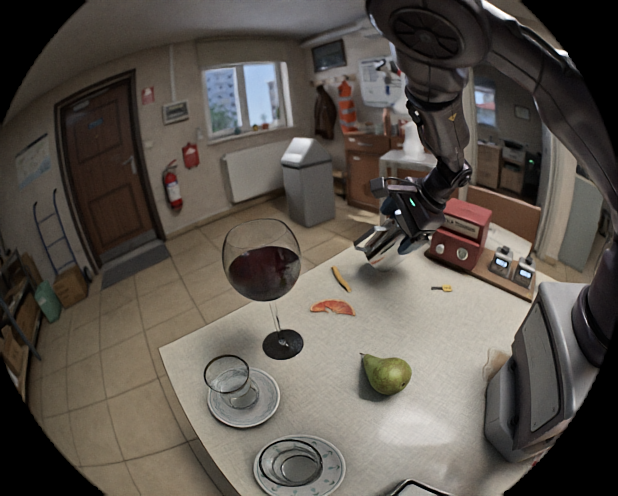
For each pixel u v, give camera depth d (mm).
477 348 316
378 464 191
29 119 806
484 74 2620
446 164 287
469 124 1661
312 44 2563
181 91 2089
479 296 424
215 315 1509
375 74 2181
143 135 2018
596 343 56
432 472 152
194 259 2167
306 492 159
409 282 511
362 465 195
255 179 2972
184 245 2443
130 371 1037
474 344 326
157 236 2661
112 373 988
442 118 174
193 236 2613
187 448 673
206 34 1815
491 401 202
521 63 54
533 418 95
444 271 521
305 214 2388
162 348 397
